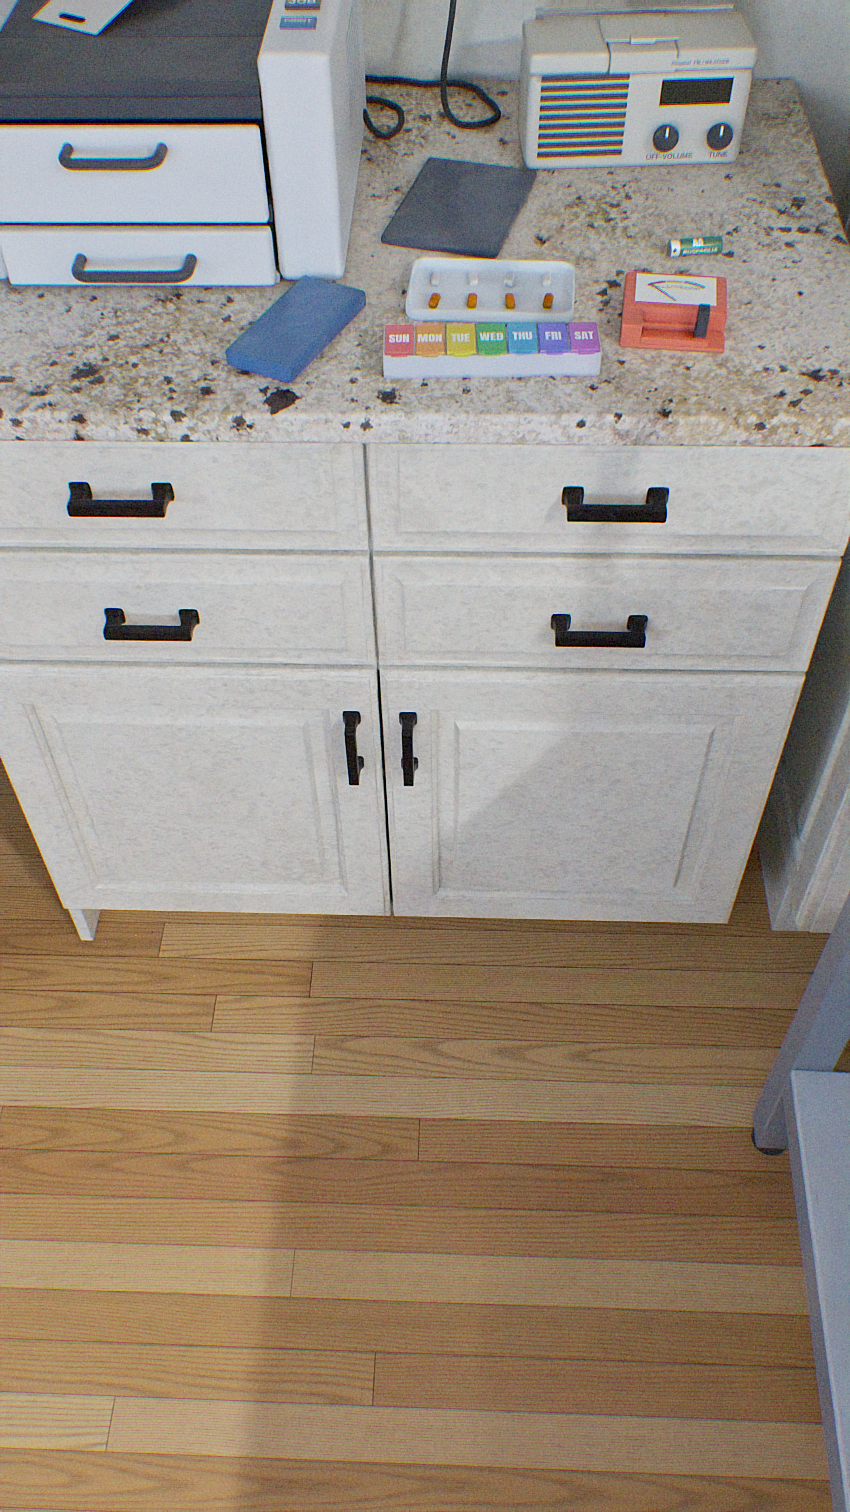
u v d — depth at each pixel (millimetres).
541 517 1176
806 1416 1422
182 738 1442
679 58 1226
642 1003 1746
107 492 1173
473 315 1130
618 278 1179
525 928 1824
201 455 1136
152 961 1802
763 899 1847
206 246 1137
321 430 1068
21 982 1785
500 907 1682
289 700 1384
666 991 1757
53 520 1201
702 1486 1381
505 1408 1433
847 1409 1210
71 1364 1470
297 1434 1420
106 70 1086
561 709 1378
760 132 1352
